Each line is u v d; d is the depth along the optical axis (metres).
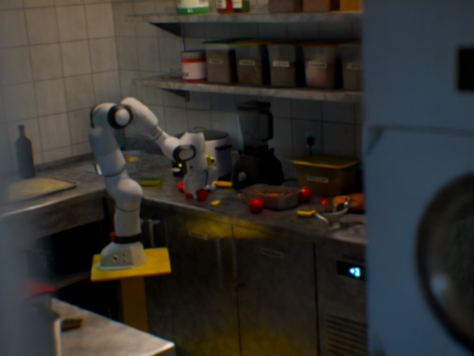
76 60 5.003
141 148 5.207
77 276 4.426
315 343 3.550
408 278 1.306
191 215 3.935
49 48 4.865
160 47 4.910
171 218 4.052
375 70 1.267
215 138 4.334
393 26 1.229
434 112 1.212
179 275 4.101
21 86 4.766
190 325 4.122
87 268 4.539
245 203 3.913
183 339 4.185
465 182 1.196
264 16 3.892
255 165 4.065
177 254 4.078
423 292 1.287
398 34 1.226
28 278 0.247
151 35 4.944
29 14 4.750
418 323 1.311
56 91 4.931
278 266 3.608
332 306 3.450
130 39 5.086
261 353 3.802
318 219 3.591
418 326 1.312
